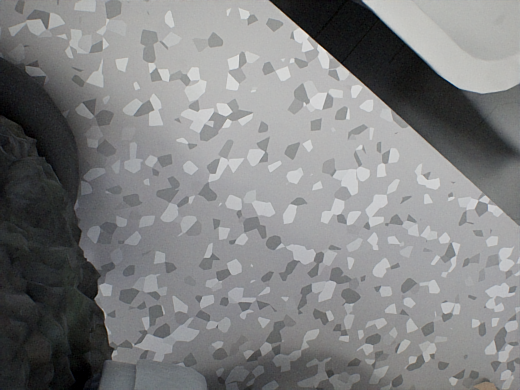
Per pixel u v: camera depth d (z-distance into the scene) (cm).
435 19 51.8
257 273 16.1
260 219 15.7
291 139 15.3
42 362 8.0
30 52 13.5
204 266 15.7
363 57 72.8
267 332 16.6
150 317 15.7
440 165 16.4
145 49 14.0
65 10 13.4
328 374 17.3
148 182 14.8
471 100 59.5
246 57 14.6
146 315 15.7
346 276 16.6
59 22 13.5
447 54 44.2
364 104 15.5
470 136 57.5
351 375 17.5
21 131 12.3
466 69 44.8
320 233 16.2
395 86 67.1
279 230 15.9
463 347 18.1
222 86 14.6
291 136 15.3
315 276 16.4
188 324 16.0
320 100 15.2
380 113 15.7
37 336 8.0
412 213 16.6
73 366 9.1
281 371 17.0
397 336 17.5
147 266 15.4
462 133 58.3
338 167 15.8
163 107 14.5
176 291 15.7
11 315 7.9
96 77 14.0
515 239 17.5
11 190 10.1
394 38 70.9
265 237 15.8
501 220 17.3
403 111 64.6
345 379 17.5
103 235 14.9
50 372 8.2
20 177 10.2
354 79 15.3
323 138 15.5
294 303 16.5
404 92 65.8
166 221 15.2
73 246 10.4
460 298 17.6
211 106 14.7
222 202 15.4
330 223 16.1
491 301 17.9
